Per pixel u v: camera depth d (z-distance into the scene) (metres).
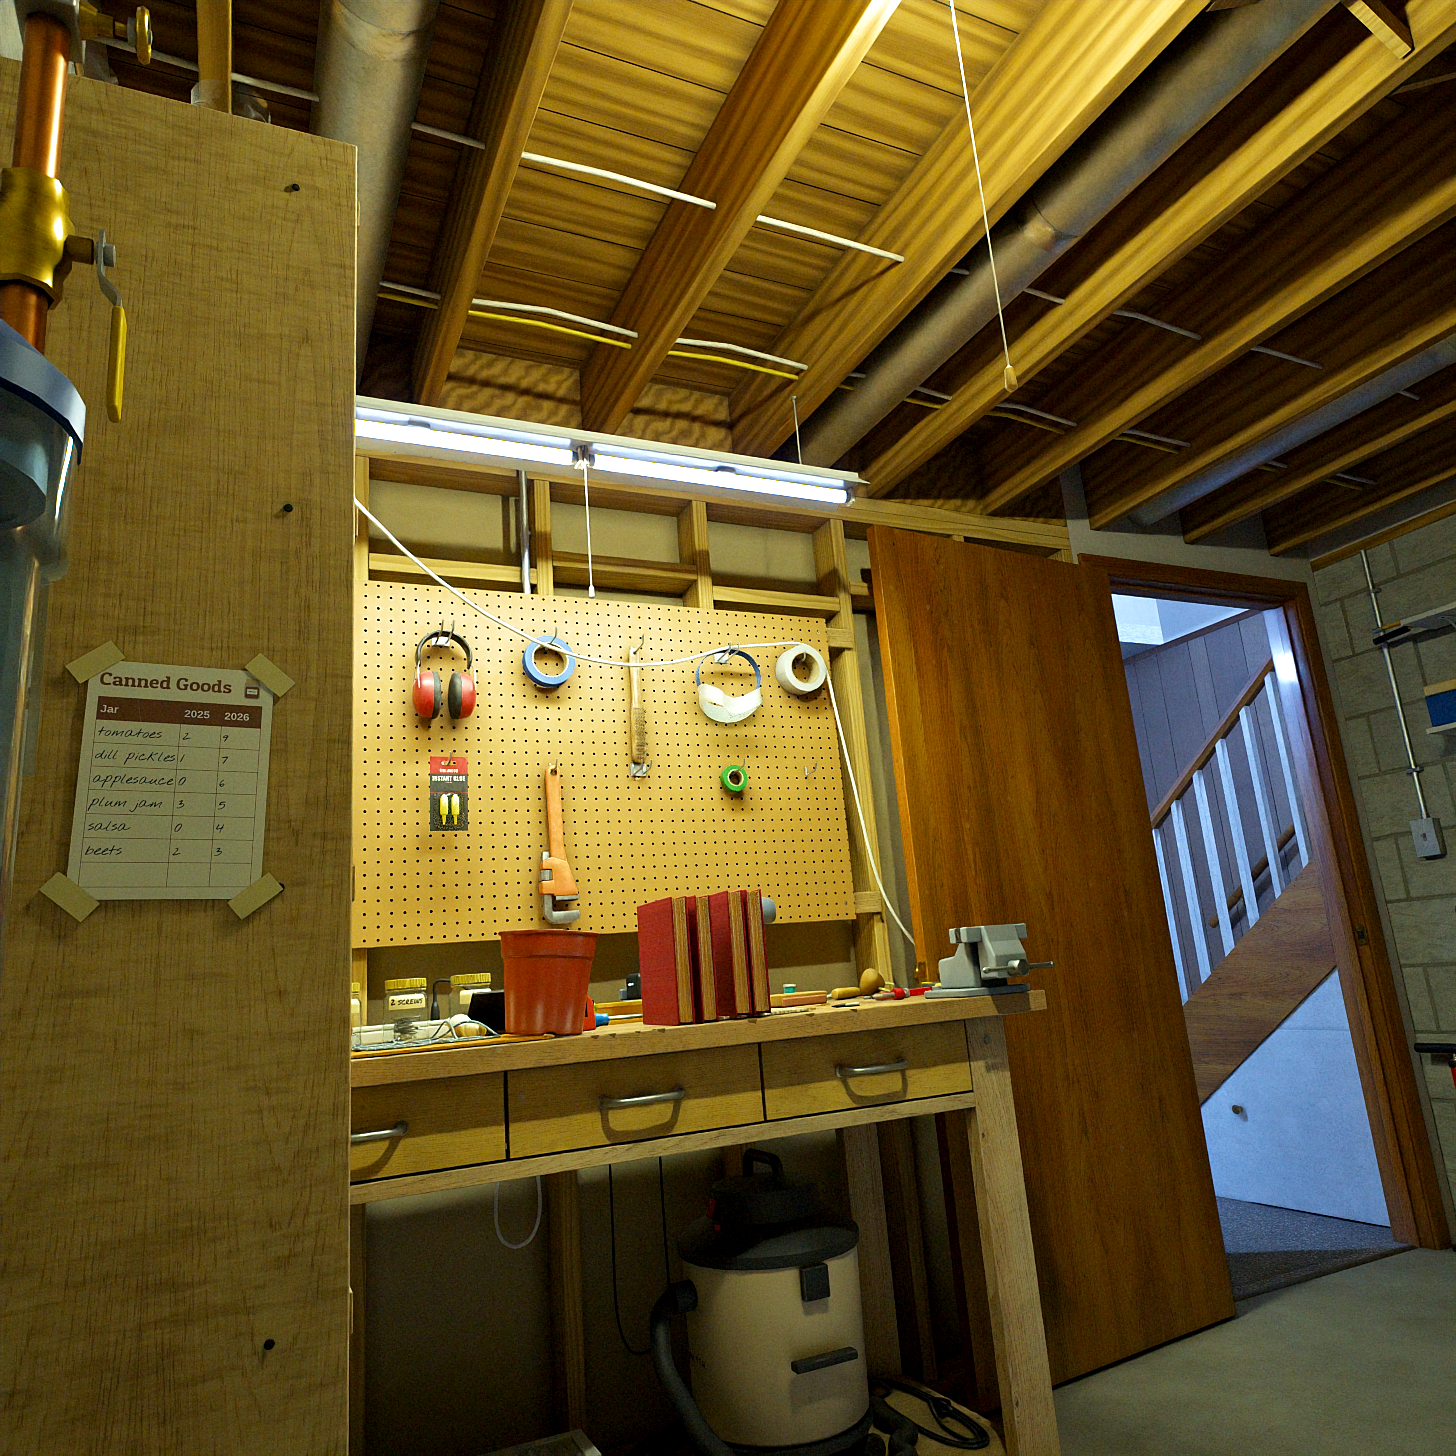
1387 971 3.285
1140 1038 2.728
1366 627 3.470
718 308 2.392
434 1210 2.088
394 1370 1.992
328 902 0.771
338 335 0.883
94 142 0.835
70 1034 0.685
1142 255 2.012
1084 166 1.822
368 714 2.132
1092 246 2.133
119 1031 0.697
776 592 2.674
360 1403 1.865
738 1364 1.786
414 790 2.134
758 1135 1.737
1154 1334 2.508
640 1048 1.628
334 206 0.910
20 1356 0.635
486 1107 1.568
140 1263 0.671
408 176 1.937
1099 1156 2.555
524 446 2.015
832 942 2.615
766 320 2.451
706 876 2.361
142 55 0.723
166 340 0.821
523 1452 1.852
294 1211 0.714
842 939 2.630
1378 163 2.012
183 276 0.839
